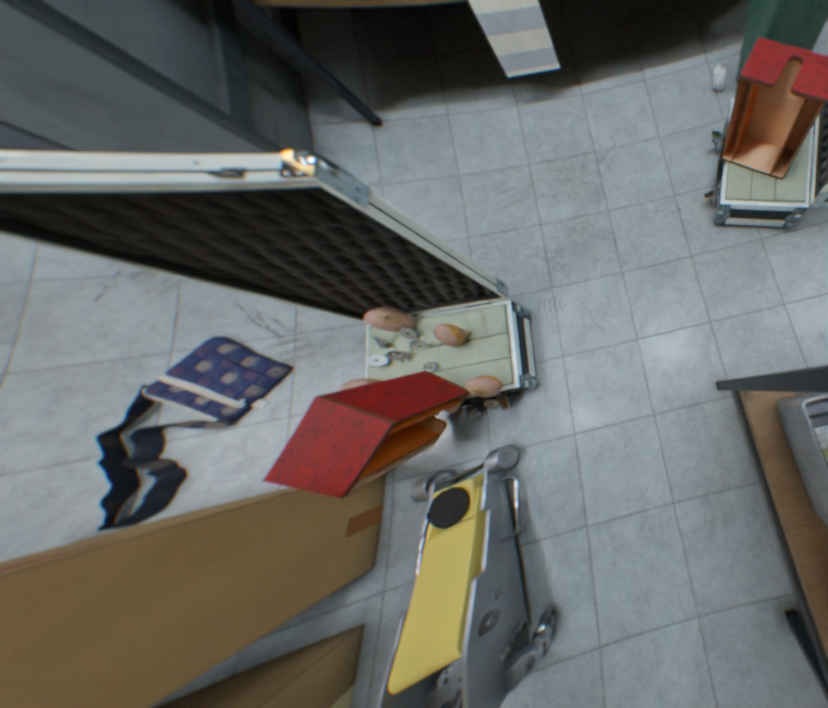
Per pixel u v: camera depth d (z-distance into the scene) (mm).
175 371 687
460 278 551
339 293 544
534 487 621
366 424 417
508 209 790
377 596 590
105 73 622
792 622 535
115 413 689
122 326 731
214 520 449
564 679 548
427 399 493
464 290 596
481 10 693
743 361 670
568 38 913
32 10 553
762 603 561
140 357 715
